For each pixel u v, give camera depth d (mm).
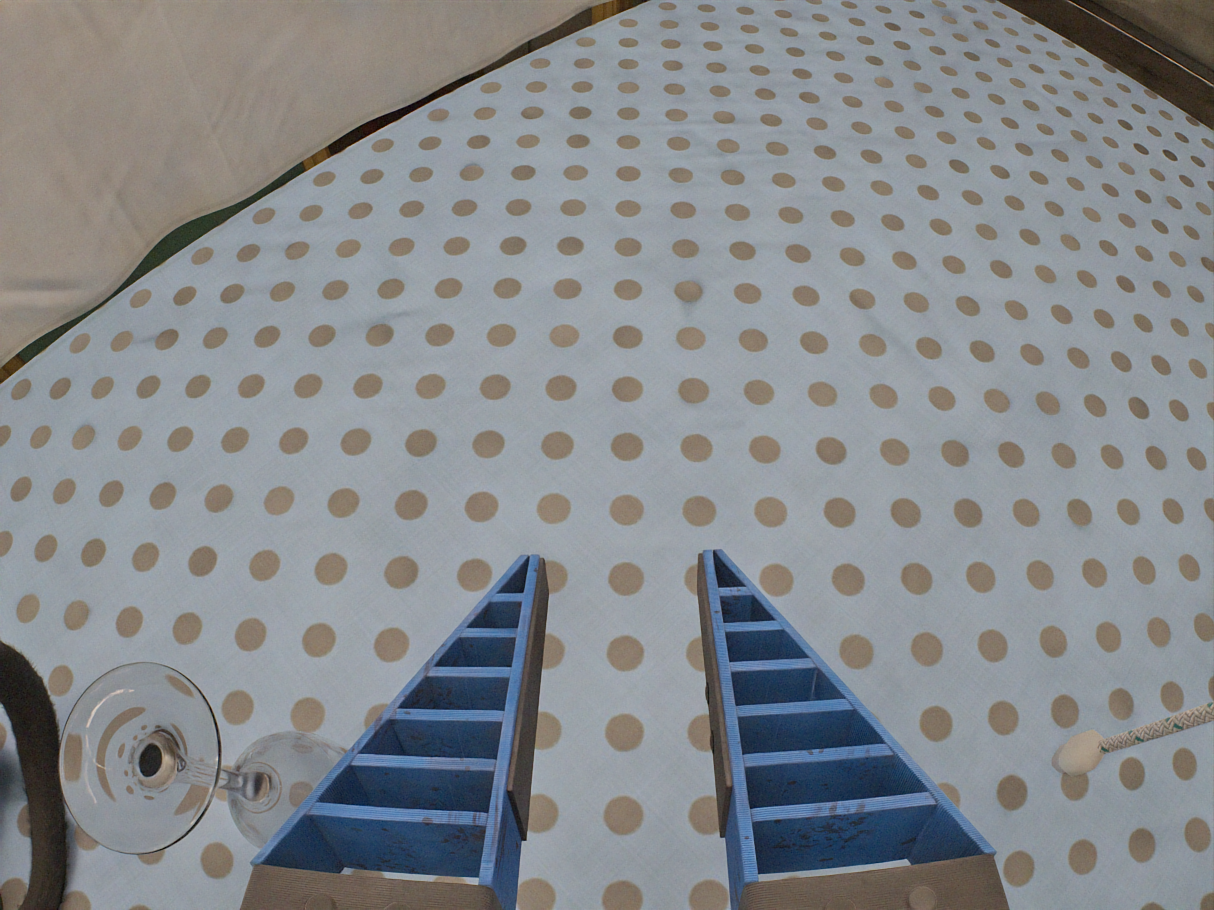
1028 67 751
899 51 743
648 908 347
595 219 588
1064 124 693
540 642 151
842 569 442
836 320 539
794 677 131
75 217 487
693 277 557
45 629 409
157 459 474
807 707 121
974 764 381
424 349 521
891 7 800
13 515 449
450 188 607
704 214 592
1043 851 353
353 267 561
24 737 320
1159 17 2304
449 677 132
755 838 107
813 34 751
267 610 424
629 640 420
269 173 609
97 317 540
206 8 462
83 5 399
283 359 517
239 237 581
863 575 440
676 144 638
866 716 118
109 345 525
